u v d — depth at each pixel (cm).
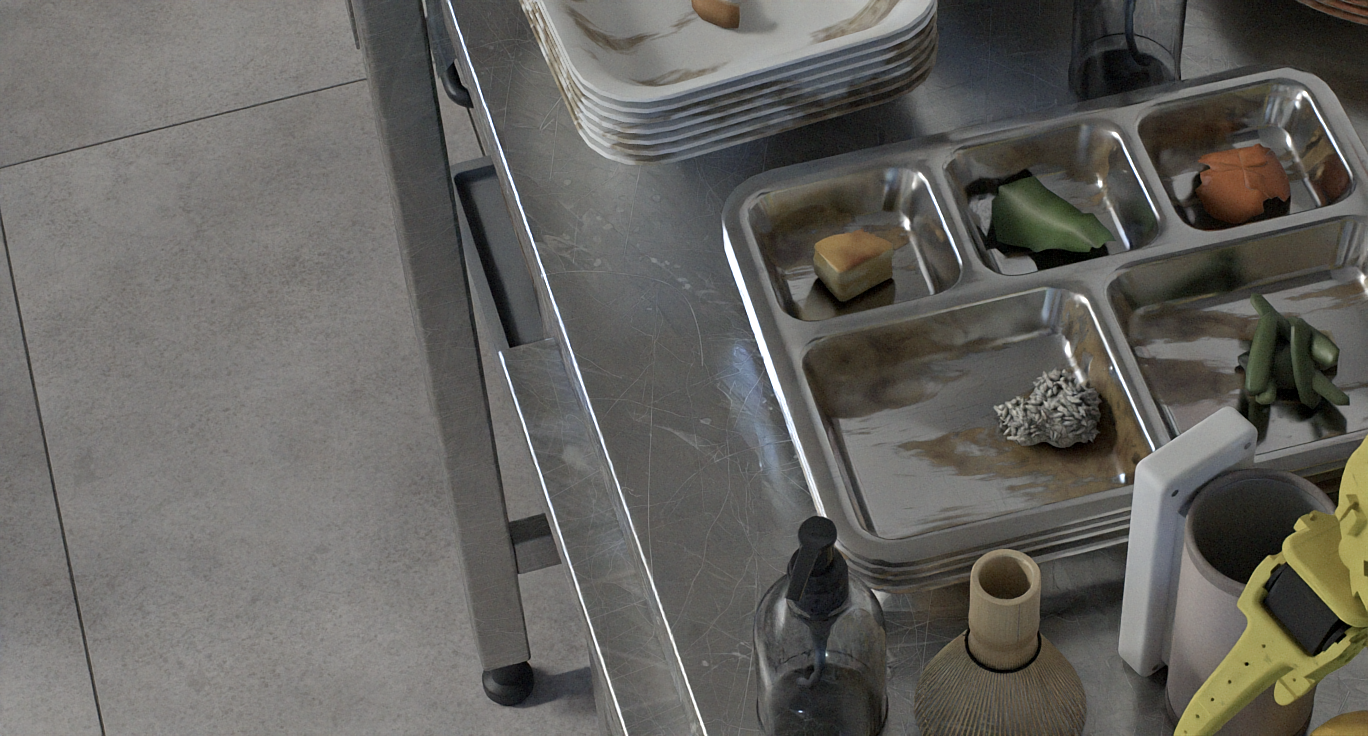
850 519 145.1
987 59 170.8
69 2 307.1
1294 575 119.4
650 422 155.9
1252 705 137.4
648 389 157.3
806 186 159.0
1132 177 158.4
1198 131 162.3
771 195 158.8
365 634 256.4
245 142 293.2
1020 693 139.5
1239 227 155.2
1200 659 136.6
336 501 265.4
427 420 270.5
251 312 279.6
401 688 252.8
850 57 160.1
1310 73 161.7
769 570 149.7
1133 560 138.5
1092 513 144.5
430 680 253.2
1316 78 161.4
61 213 288.8
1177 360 153.8
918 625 147.2
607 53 163.1
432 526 263.1
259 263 283.3
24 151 294.3
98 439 271.3
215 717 252.1
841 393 153.6
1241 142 162.8
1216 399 152.1
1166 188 160.8
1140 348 154.3
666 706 150.8
